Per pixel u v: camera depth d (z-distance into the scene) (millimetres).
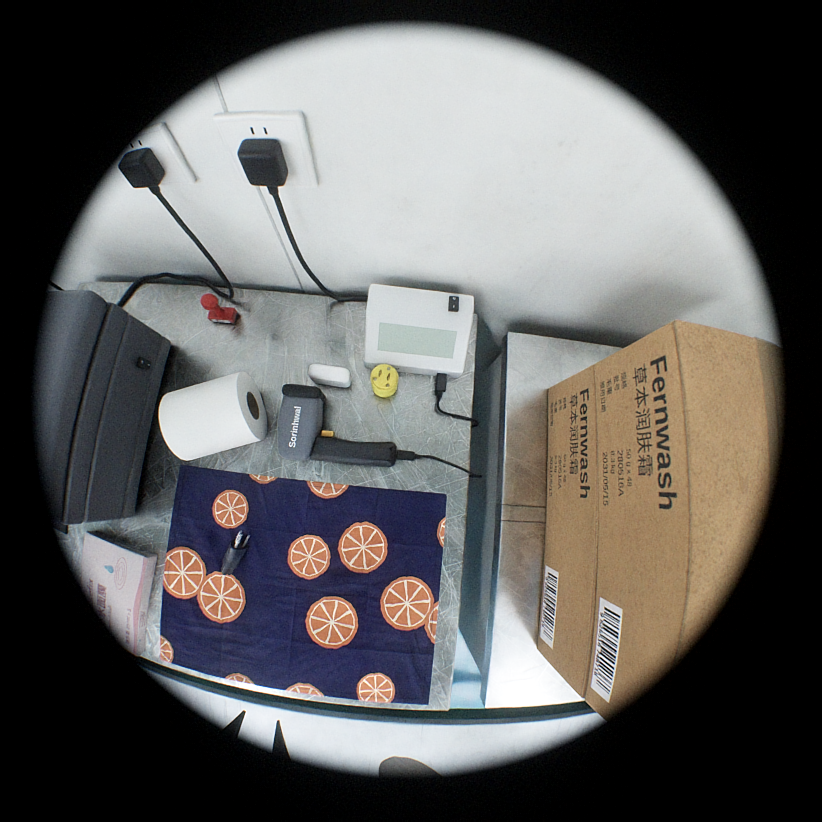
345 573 440
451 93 228
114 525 430
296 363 500
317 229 403
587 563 354
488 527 551
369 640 422
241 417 389
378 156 294
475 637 533
